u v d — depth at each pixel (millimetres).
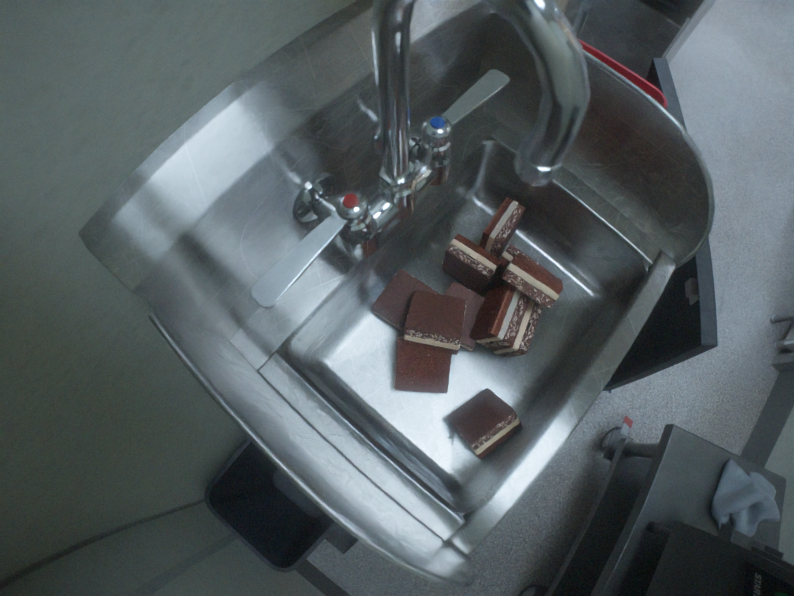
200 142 247
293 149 295
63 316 255
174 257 265
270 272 295
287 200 337
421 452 505
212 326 371
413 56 324
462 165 480
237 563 804
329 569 1088
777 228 1413
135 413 432
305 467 256
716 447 749
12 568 411
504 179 536
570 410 396
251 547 773
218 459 831
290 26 257
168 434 546
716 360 1254
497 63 414
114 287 290
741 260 1367
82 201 215
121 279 241
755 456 1086
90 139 193
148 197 238
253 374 381
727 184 1472
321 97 283
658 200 396
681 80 1651
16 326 223
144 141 230
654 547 692
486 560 1095
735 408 1201
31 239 199
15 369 242
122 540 576
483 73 443
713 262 1364
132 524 629
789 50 1727
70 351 282
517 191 536
